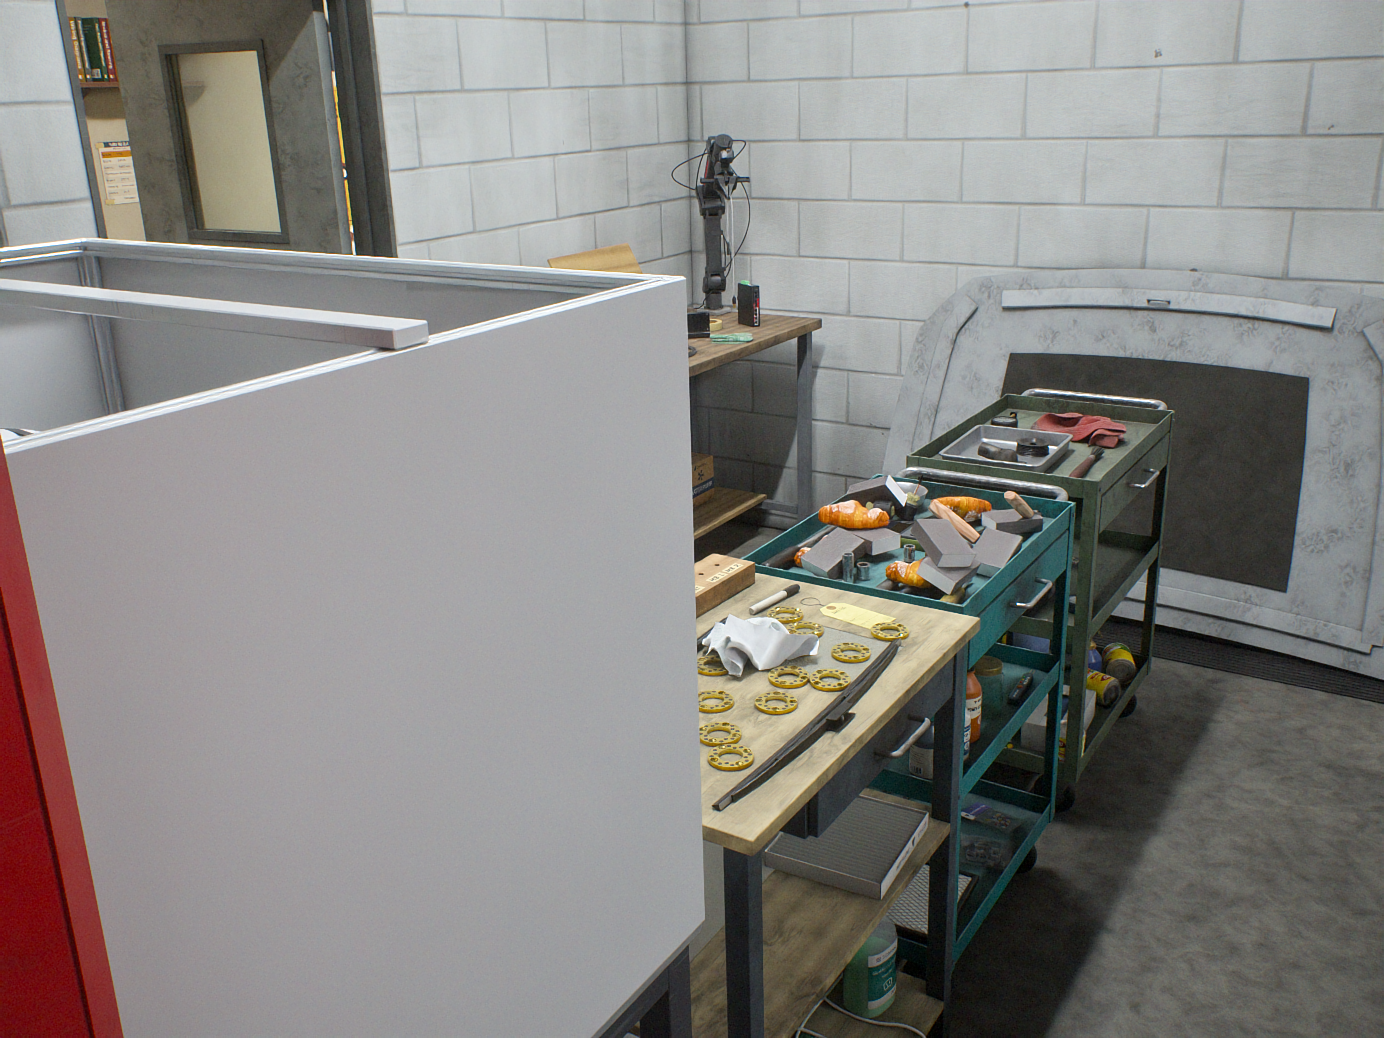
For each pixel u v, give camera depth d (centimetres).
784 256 469.1
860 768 176.3
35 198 272.9
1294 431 377.8
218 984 86.3
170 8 371.1
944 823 214.6
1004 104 410.3
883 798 222.5
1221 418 388.4
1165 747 335.1
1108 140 396.4
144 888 80.1
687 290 491.1
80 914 26.1
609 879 126.6
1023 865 281.8
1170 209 392.2
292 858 90.2
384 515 92.8
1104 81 392.1
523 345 103.2
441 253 376.4
